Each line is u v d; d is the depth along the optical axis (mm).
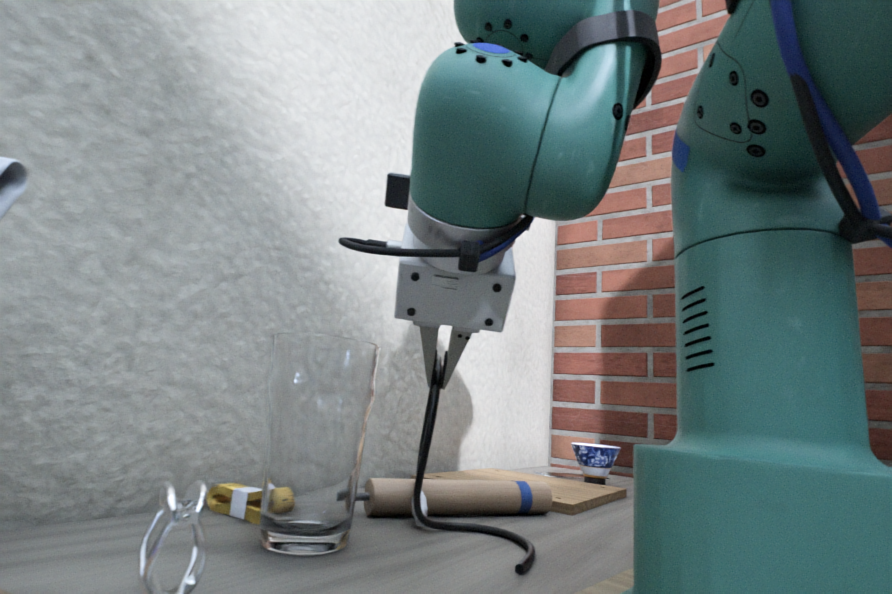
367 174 704
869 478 171
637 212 1266
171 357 458
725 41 218
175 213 466
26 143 372
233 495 441
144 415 436
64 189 391
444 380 416
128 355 427
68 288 391
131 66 438
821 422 207
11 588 250
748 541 191
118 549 324
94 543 332
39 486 371
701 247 248
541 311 1266
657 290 1202
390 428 727
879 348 956
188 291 474
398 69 778
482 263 320
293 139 591
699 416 237
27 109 373
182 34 479
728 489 199
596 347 1257
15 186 291
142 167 442
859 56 170
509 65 260
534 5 281
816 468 182
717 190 251
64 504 384
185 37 482
